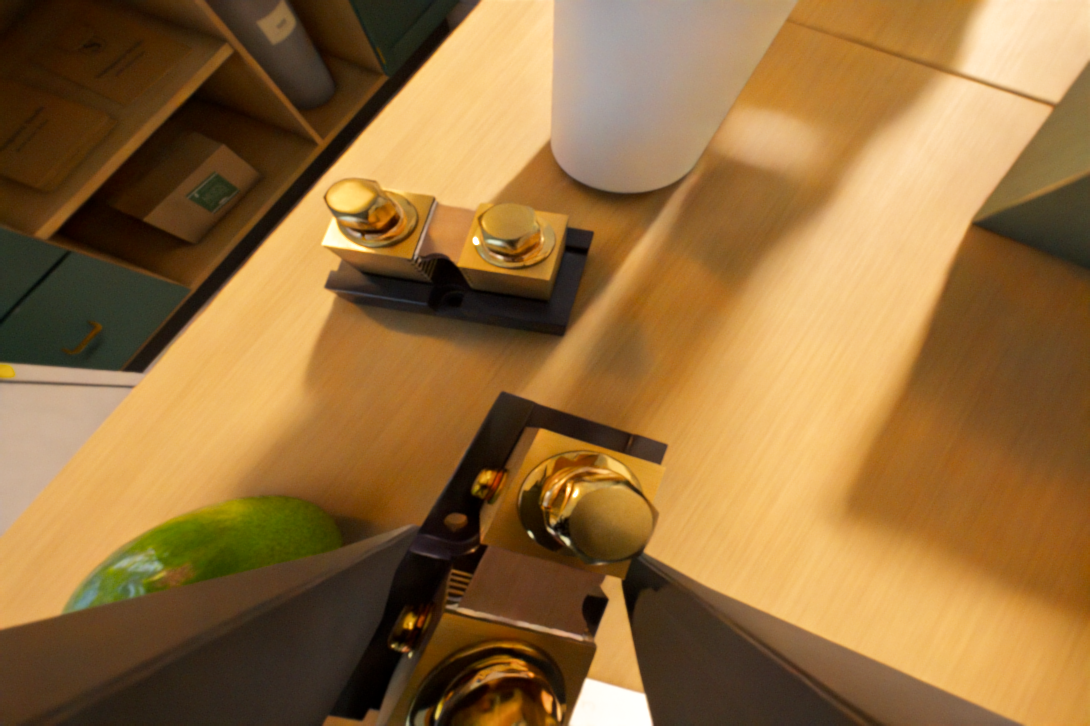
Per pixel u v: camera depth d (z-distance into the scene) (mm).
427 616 57
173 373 127
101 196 861
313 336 129
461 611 53
